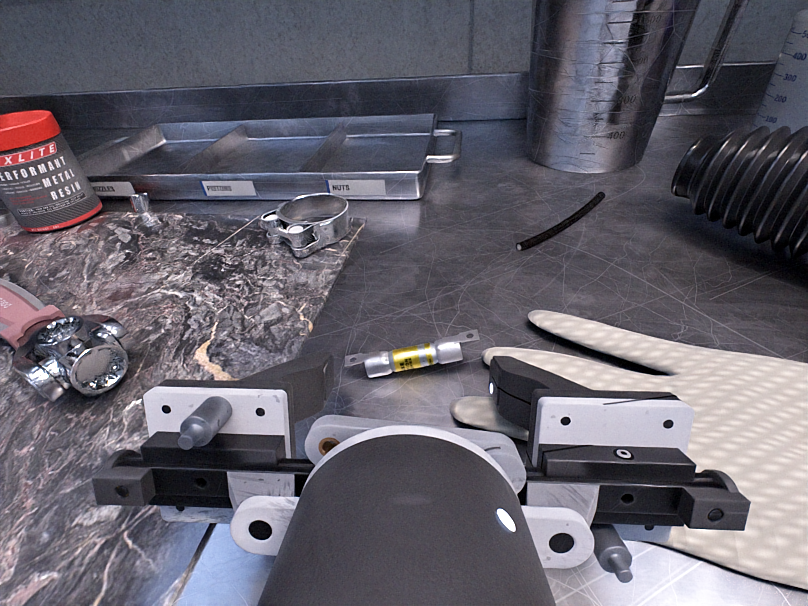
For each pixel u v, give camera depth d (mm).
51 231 397
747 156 270
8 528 173
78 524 172
